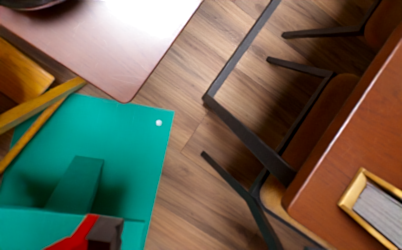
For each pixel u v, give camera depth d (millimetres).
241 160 1186
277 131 1205
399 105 425
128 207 1112
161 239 1150
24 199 1054
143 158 1112
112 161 1095
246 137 662
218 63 1154
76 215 544
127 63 364
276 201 718
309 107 770
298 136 737
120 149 1098
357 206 405
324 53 1221
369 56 1254
